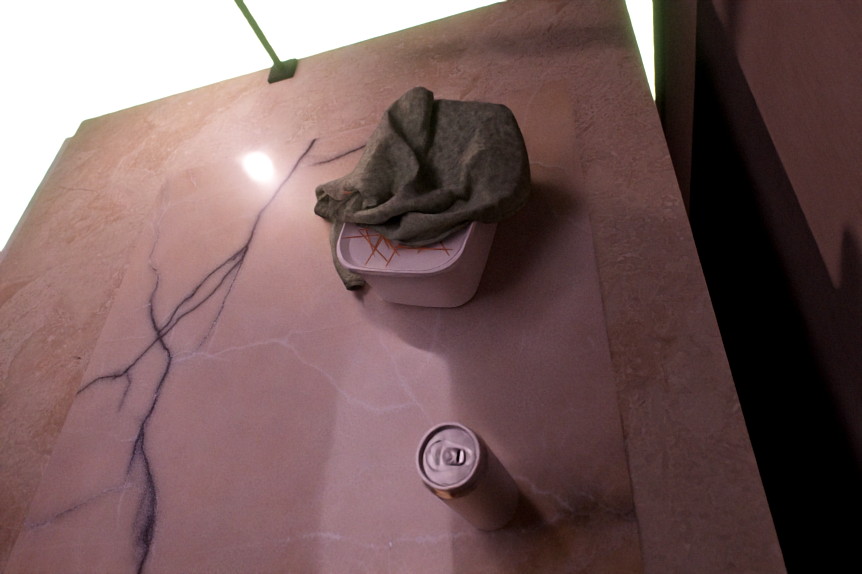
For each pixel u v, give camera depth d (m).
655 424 0.624
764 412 1.132
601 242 0.775
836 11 0.574
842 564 0.815
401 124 0.845
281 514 0.702
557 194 0.841
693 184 1.509
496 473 0.536
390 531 0.649
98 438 0.861
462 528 0.626
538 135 0.920
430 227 0.704
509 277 0.787
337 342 0.819
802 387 0.870
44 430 0.909
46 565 0.767
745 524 0.548
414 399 0.731
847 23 0.555
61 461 0.859
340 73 1.209
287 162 1.091
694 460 0.593
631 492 0.592
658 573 0.549
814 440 0.853
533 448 0.649
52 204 1.284
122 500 0.786
